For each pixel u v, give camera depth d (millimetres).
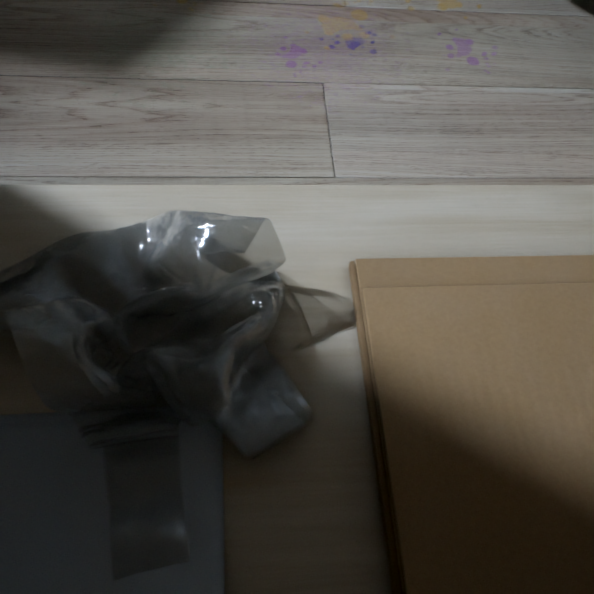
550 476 380
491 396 403
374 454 391
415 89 818
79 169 692
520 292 448
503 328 431
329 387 414
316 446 392
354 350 430
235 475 378
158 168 705
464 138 782
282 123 762
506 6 934
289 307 441
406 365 408
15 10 812
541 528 364
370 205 497
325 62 827
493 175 755
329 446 393
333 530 368
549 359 422
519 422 396
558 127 811
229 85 785
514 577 348
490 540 357
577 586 349
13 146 698
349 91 803
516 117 812
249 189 492
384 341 415
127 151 712
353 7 893
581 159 785
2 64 760
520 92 838
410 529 355
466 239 490
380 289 436
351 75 819
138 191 479
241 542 359
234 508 368
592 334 436
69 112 733
